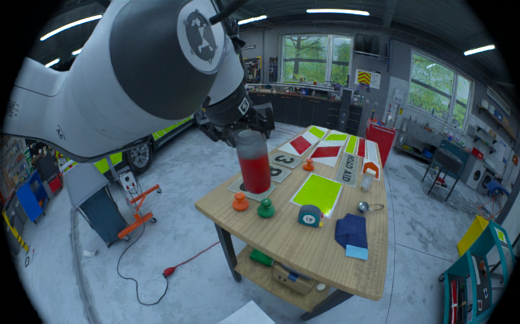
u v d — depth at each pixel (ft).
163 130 9.065
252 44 14.740
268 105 0.806
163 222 4.818
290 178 2.384
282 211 1.804
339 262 1.225
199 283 3.238
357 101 12.308
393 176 7.676
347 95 9.380
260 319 0.984
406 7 3.584
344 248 1.348
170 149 10.220
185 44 0.172
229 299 2.976
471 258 1.213
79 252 2.718
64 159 3.310
